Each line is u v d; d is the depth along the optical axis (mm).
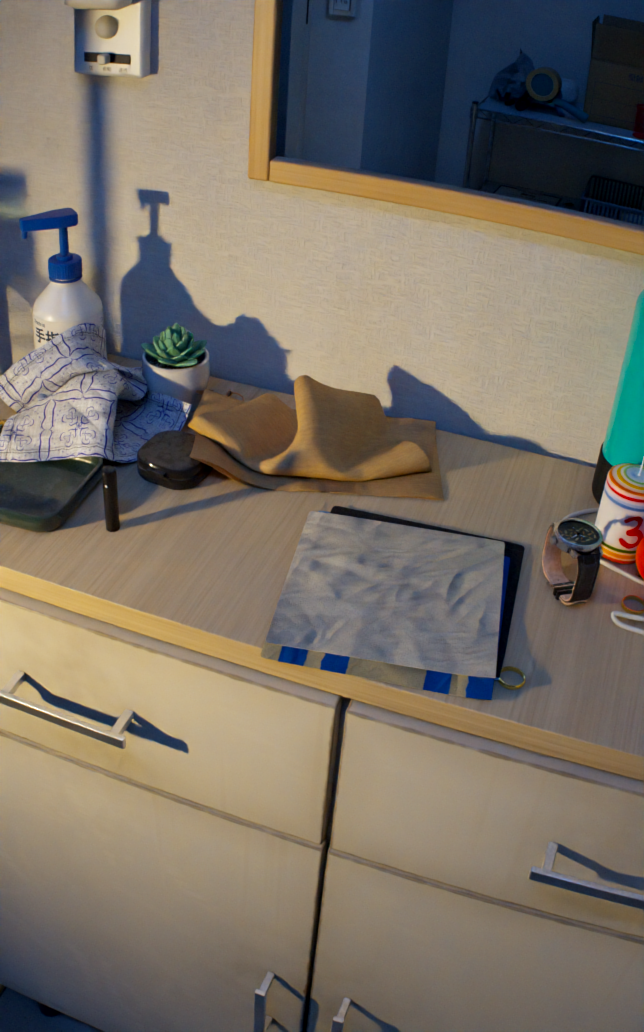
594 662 739
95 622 781
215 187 949
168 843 904
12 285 1096
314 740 753
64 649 799
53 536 821
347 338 992
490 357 950
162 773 845
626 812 685
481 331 938
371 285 951
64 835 966
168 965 1051
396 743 724
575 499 913
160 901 972
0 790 963
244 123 902
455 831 757
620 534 821
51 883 1037
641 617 769
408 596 782
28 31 916
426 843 777
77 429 899
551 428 968
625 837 700
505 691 710
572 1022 859
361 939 886
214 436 907
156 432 949
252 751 785
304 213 933
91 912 1042
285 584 785
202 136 923
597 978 807
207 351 987
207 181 948
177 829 885
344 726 734
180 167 949
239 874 892
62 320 937
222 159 930
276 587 788
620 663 739
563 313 900
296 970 960
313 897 872
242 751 790
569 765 692
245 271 989
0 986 1426
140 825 903
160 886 955
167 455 888
